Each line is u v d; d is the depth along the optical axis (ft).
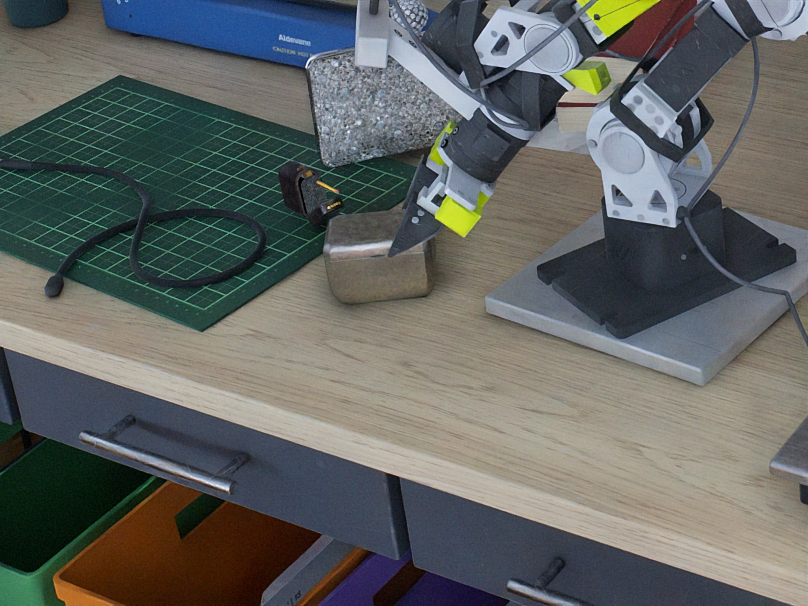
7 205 6.410
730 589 4.892
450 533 5.351
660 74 5.291
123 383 5.638
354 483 5.472
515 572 5.280
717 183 6.207
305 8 7.079
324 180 6.395
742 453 5.009
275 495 5.678
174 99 6.992
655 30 6.612
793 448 4.717
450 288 5.791
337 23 6.947
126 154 6.656
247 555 7.915
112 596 7.330
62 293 5.930
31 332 5.767
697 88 5.263
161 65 7.268
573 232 5.907
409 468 5.151
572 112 6.548
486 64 5.477
